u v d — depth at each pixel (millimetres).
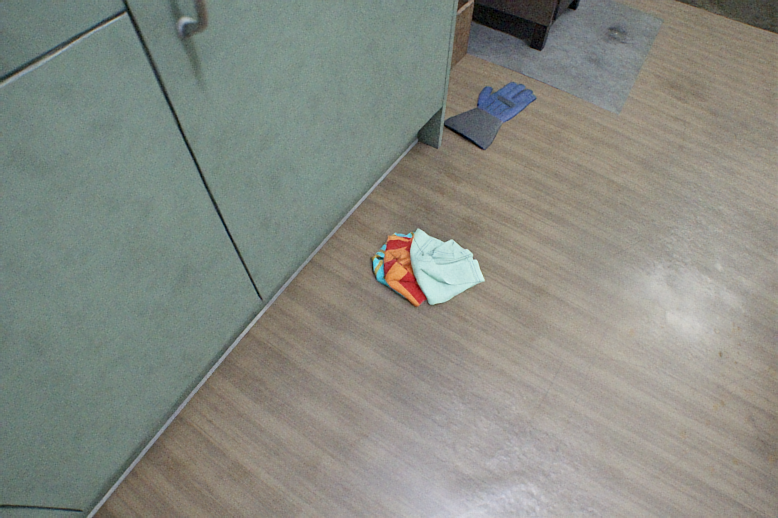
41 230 367
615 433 822
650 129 1306
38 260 377
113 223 438
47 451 487
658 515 737
